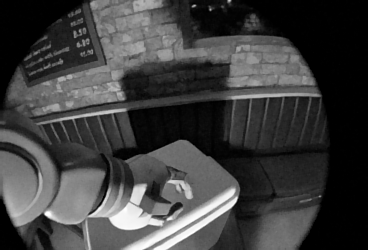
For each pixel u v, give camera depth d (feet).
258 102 3.426
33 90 4.016
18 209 0.214
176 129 4.006
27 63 3.279
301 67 3.107
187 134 4.047
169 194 1.136
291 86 3.480
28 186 0.221
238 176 3.720
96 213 0.382
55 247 4.291
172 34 3.053
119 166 0.432
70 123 4.179
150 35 3.074
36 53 3.131
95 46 3.070
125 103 3.934
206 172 1.246
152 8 2.704
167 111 3.758
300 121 3.542
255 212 3.939
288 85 3.493
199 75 3.579
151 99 3.862
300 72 3.201
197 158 1.391
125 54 3.373
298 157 3.828
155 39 3.110
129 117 3.945
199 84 3.713
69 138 4.481
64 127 4.283
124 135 4.237
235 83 3.622
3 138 0.183
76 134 4.365
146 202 0.469
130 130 4.134
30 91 4.039
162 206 0.482
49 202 0.266
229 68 3.428
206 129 3.928
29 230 2.376
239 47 3.069
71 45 3.074
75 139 4.465
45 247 4.285
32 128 0.245
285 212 4.114
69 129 4.291
